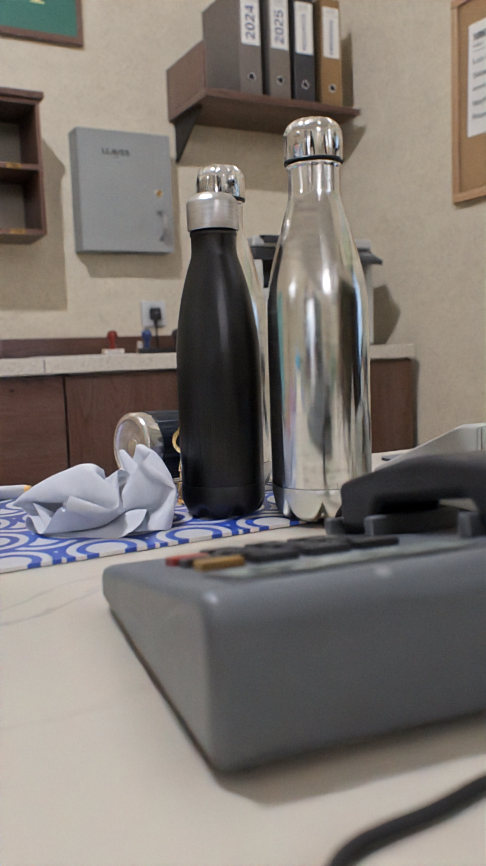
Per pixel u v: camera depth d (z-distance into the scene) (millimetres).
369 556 288
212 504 627
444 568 276
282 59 2399
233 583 258
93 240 2353
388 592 265
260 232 2722
